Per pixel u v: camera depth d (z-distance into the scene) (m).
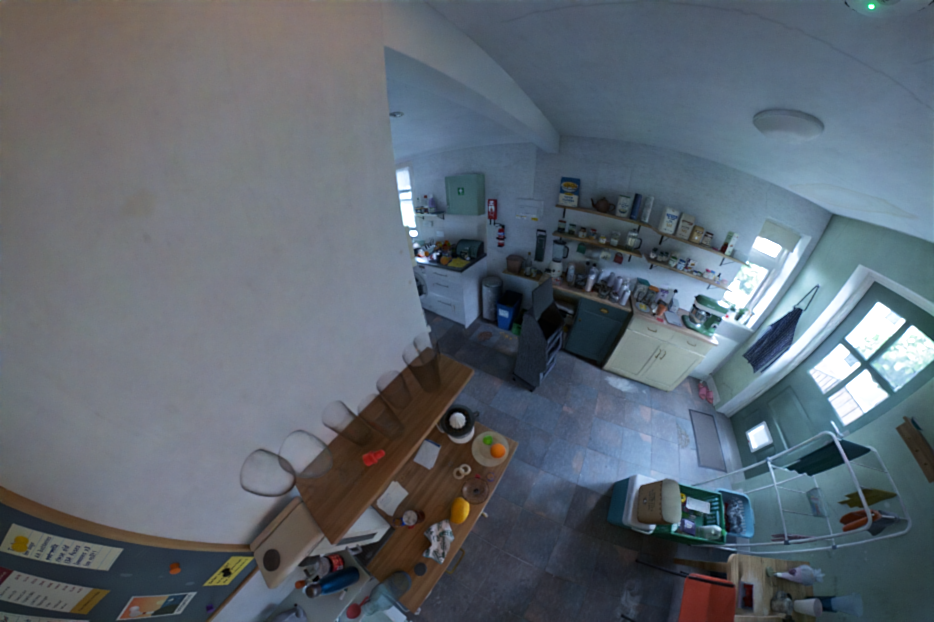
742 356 1.161
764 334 0.897
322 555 0.336
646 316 1.456
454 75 0.333
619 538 0.755
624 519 0.729
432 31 0.216
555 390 1.918
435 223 2.756
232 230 0.145
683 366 1.407
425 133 1.336
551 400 1.830
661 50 0.187
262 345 0.220
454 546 0.440
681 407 1.479
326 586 0.200
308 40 0.093
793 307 0.593
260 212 0.171
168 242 0.075
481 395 1.925
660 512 0.553
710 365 1.483
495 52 0.362
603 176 1.389
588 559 0.694
